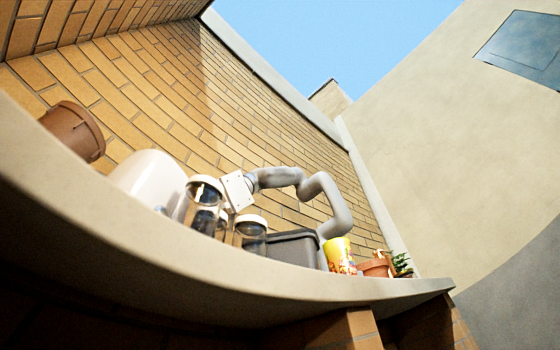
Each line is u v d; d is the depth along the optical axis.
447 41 2.367
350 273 0.367
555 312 0.362
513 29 1.682
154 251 0.132
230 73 1.347
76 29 0.389
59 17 0.304
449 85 1.892
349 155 2.182
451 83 1.889
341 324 0.243
